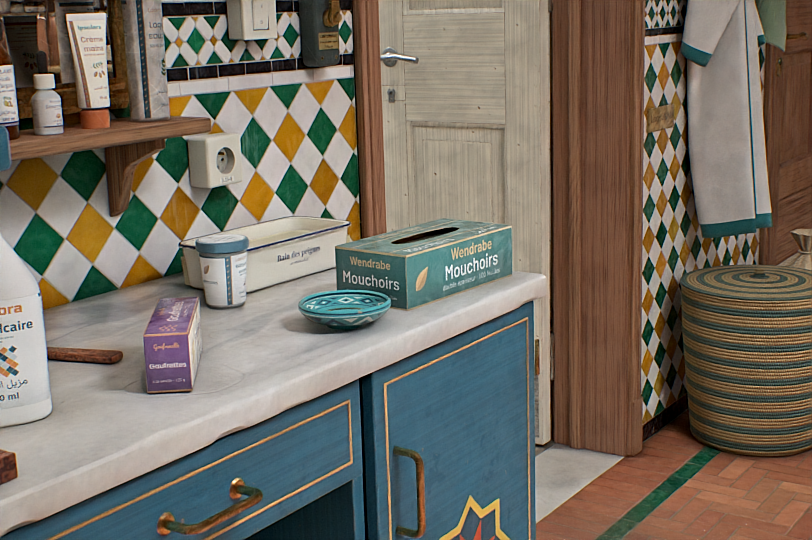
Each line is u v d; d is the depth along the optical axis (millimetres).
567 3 2982
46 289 1549
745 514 2771
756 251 3865
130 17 1513
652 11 3018
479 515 1584
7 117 1361
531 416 1679
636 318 3076
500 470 1621
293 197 1937
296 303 1534
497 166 3138
